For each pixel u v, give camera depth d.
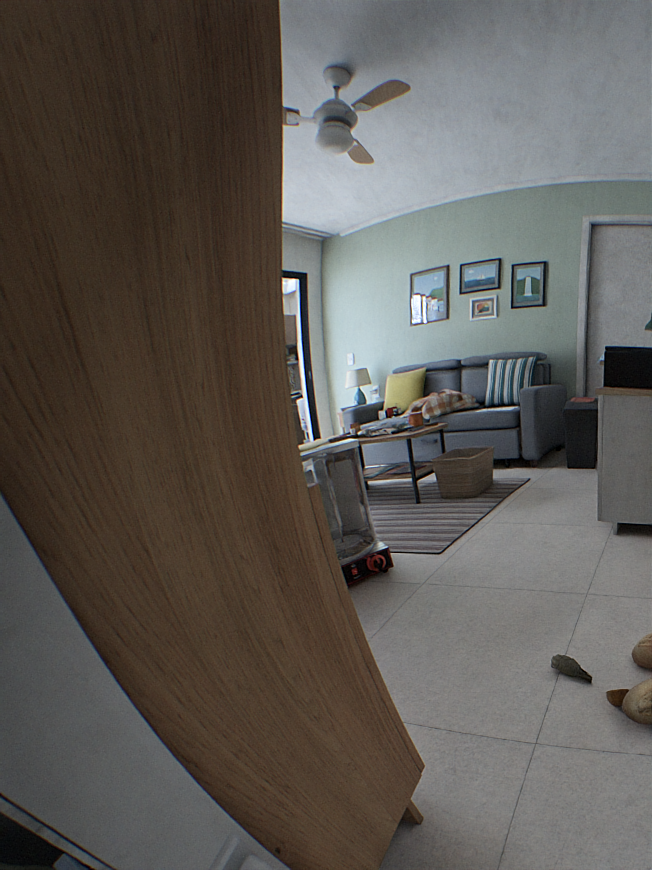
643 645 0.975
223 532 0.227
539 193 2.095
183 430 0.161
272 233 0.160
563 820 0.649
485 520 1.832
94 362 0.075
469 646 1.032
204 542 0.207
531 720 0.839
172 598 0.179
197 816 0.178
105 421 0.094
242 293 0.164
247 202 0.121
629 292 2.686
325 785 0.373
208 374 0.167
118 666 0.128
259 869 0.206
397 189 1.661
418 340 2.820
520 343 2.897
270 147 0.108
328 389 2.997
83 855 0.076
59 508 0.077
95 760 0.098
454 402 2.561
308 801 0.340
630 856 0.603
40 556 0.070
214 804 0.200
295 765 0.327
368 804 0.457
